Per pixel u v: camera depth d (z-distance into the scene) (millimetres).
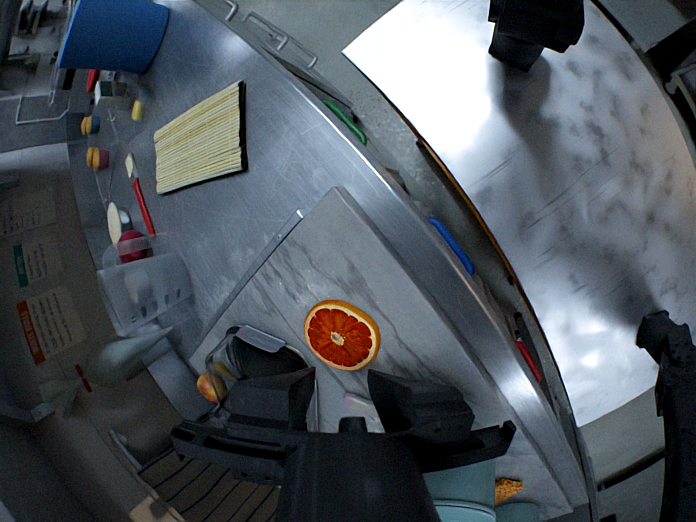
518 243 262
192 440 79
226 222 310
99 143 490
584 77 163
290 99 225
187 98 281
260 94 235
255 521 352
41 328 272
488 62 209
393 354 241
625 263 203
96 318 415
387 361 246
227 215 306
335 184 235
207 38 237
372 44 250
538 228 247
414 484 58
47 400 164
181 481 315
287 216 268
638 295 200
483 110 233
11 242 247
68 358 307
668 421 85
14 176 256
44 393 163
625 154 169
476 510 156
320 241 235
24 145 301
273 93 229
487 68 212
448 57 225
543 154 220
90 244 464
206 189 310
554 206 232
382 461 65
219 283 355
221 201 303
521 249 262
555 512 219
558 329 264
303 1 910
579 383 264
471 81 226
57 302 334
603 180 194
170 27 257
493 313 232
